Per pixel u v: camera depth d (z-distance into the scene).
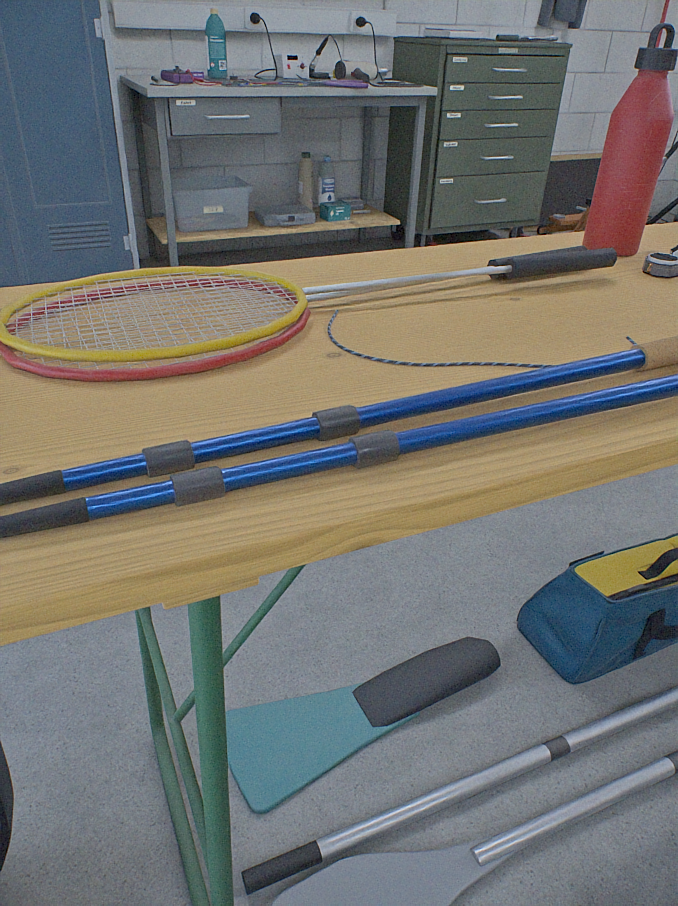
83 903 0.920
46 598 0.352
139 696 1.200
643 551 1.287
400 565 1.510
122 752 1.109
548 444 0.495
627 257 0.902
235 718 1.155
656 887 0.961
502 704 1.211
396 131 3.379
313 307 0.709
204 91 2.509
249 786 1.054
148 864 0.965
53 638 1.303
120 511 0.403
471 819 1.034
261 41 3.042
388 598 1.423
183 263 3.264
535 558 1.545
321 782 1.076
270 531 0.402
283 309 0.701
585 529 1.640
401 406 0.502
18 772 1.074
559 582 1.239
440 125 3.086
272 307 0.653
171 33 2.888
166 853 0.978
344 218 3.259
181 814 1.006
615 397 0.523
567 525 1.651
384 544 1.569
